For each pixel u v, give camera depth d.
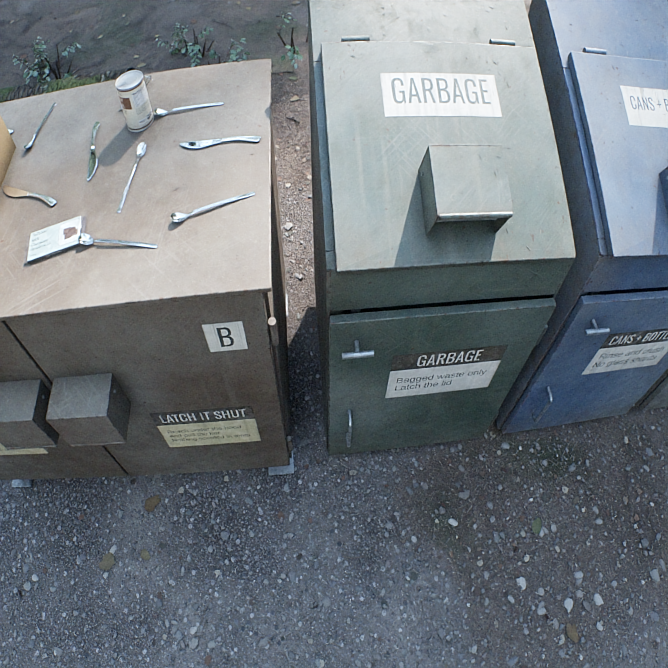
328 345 1.176
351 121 0.995
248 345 1.027
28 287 0.889
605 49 1.094
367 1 1.073
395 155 0.988
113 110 1.184
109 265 0.914
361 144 0.988
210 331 0.975
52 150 1.109
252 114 1.152
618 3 1.122
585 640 1.396
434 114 1.007
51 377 1.044
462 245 0.966
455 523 1.603
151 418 1.237
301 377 1.883
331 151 0.983
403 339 1.143
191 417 1.250
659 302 1.133
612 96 1.045
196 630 1.432
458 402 1.435
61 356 0.986
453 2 1.086
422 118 1.004
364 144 0.989
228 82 1.229
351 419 1.379
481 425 1.592
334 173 0.976
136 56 3.141
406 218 0.968
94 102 1.209
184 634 1.423
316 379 1.884
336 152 0.983
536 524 1.593
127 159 1.076
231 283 0.889
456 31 1.073
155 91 1.220
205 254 0.925
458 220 0.932
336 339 1.116
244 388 1.162
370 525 1.609
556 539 1.567
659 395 1.621
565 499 1.635
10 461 1.391
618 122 1.035
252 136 1.095
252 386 1.158
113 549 1.543
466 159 0.890
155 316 0.920
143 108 1.095
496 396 1.435
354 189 0.973
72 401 1.017
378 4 1.073
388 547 1.570
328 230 0.982
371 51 1.024
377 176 0.979
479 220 0.976
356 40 1.033
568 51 1.085
